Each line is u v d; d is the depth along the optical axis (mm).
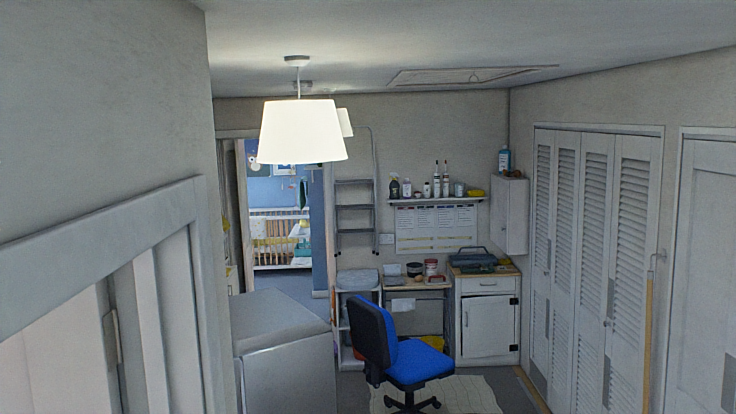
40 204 426
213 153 936
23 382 780
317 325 2994
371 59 1785
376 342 3093
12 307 365
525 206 3957
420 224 4545
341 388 4066
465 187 4505
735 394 1817
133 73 612
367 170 4474
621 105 2526
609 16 1105
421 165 4470
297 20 1024
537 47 1610
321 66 1969
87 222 468
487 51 1669
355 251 4597
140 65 633
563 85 3225
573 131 3100
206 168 890
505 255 4612
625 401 2603
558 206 3389
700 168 1959
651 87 2265
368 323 3126
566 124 3189
